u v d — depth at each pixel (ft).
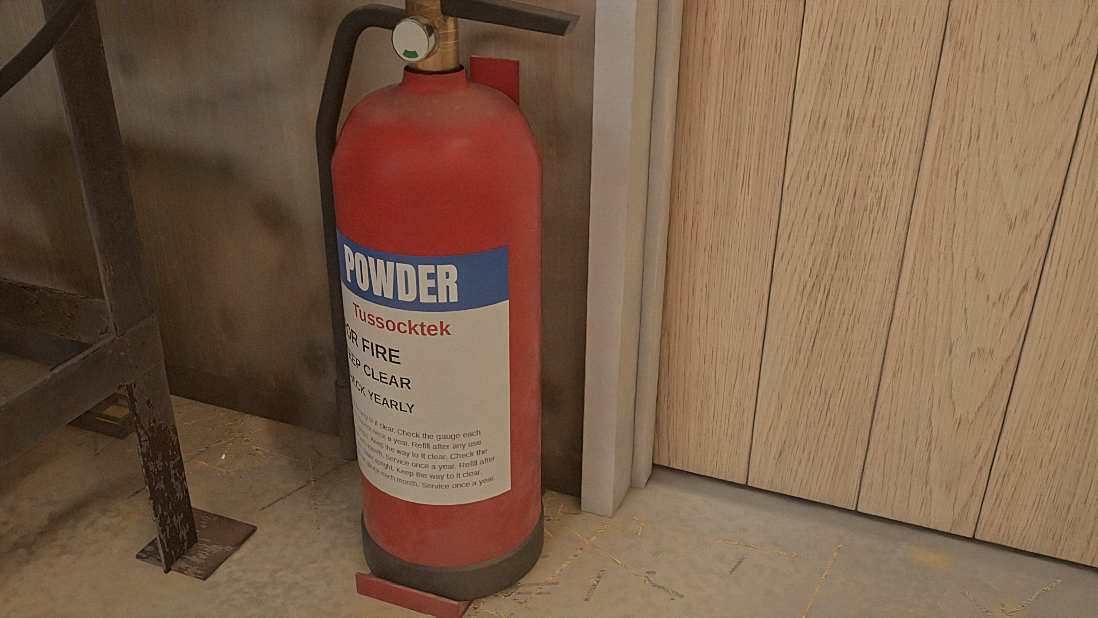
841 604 2.597
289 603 2.580
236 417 3.352
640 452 2.971
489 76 2.485
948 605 2.598
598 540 2.813
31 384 2.145
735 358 2.831
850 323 2.658
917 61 2.323
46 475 3.055
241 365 3.266
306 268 2.989
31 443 2.160
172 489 2.628
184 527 2.703
